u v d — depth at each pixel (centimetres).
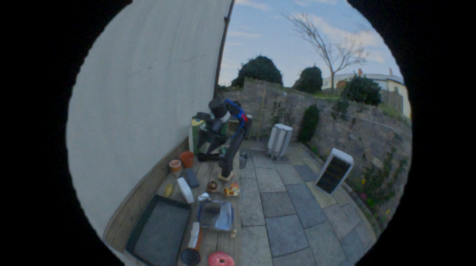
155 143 45.3
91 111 8.3
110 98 15.2
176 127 67.6
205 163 76.7
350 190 126.3
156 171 43.5
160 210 32.4
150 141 41.0
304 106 347.1
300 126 380.2
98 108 11.0
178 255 16.7
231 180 64.4
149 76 31.1
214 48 107.5
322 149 288.8
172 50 38.9
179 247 19.0
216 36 98.0
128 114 25.1
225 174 62.5
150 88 34.3
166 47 33.3
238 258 21.2
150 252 12.2
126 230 13.0
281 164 236.0
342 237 50.6
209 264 16.6
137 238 14.2
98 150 12.2
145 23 12.9
